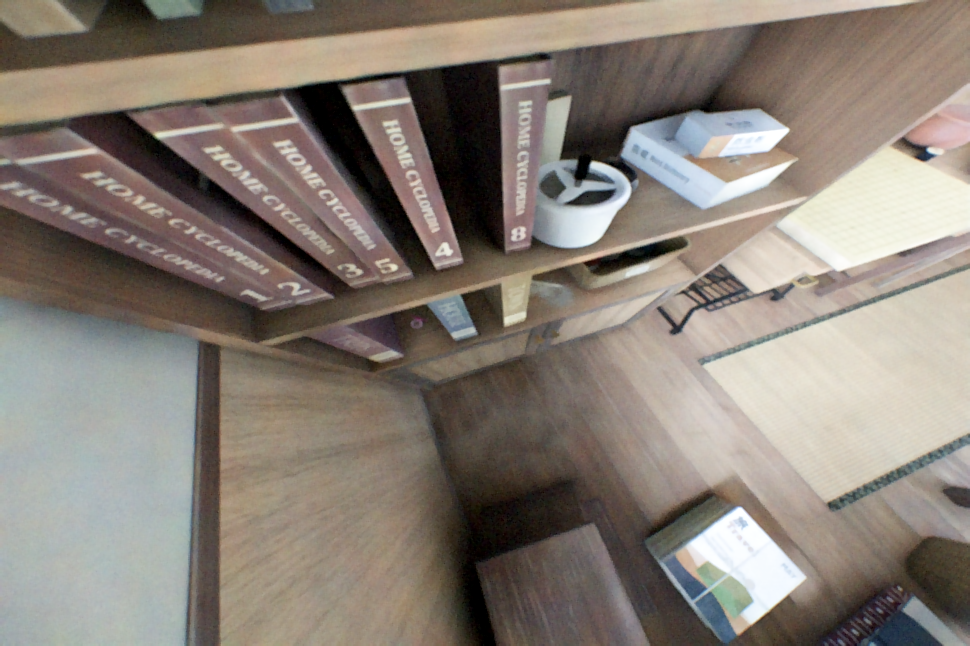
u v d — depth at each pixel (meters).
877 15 0.355
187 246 0.243
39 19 0.121
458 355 0.780
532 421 1.092
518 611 0.547
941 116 0.718
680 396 1.140
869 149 0.410
